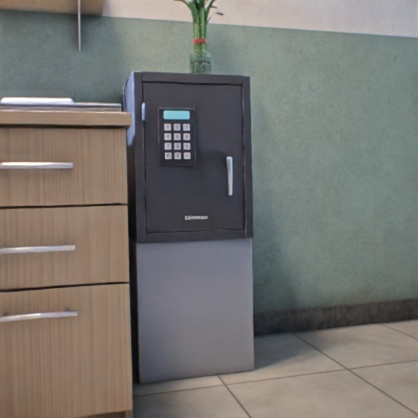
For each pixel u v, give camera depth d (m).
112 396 1.117
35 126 1.090
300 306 1.942
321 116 1.956
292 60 1.921
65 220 1.086
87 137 1.096
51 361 1.082
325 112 1.960
